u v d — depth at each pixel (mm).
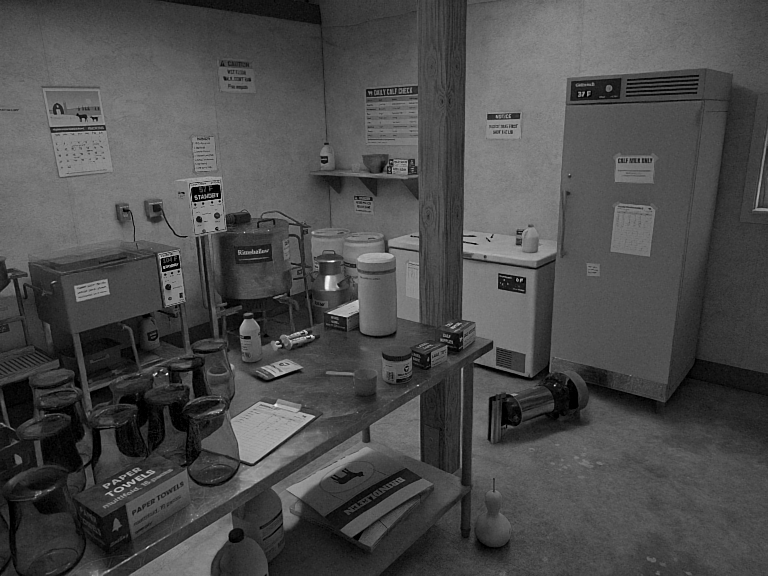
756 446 3121
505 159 4447
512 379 3995
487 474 2937
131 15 3984
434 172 2365
